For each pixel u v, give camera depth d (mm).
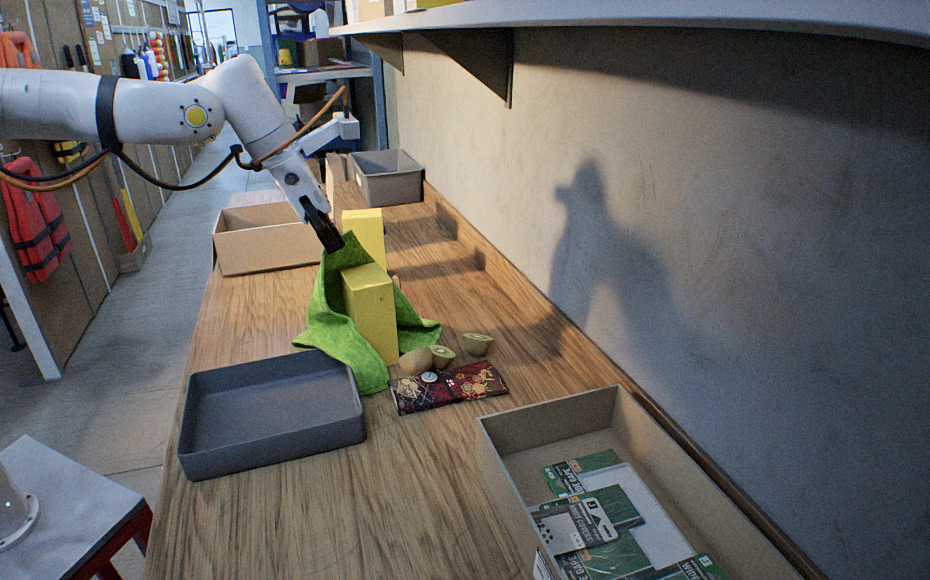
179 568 555
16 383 2239
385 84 2174
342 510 633
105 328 2689
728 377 540
